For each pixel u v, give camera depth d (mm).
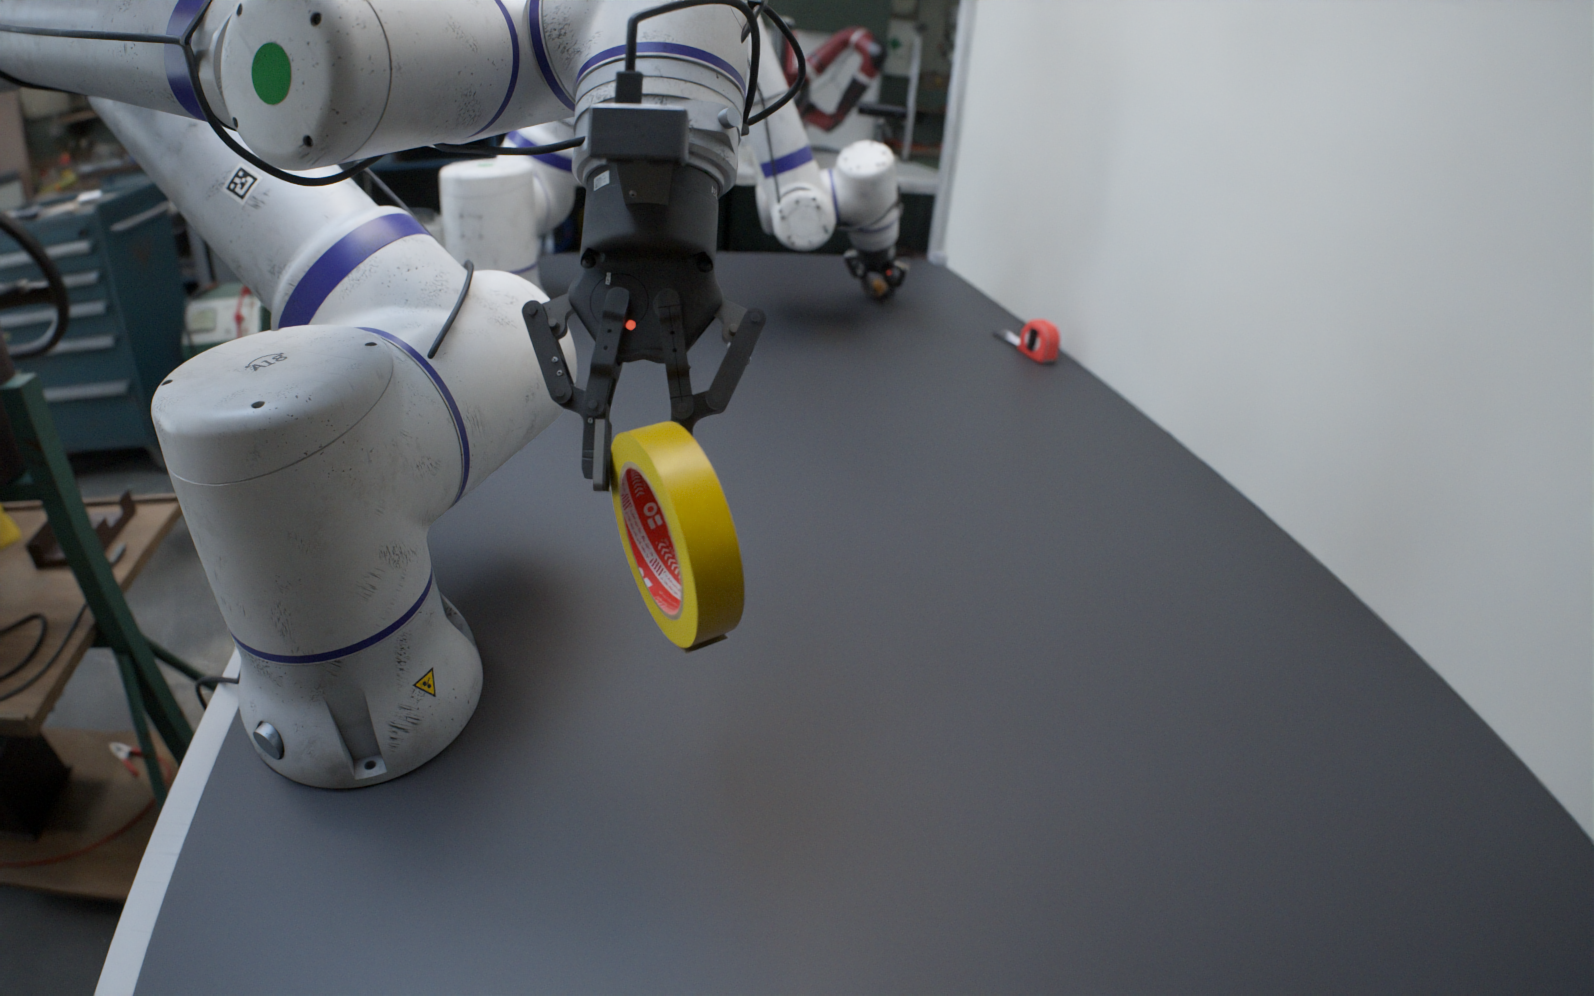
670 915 424
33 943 835
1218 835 479
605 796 498
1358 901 417
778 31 2728
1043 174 1382
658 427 361
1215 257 954
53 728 1110
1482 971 348
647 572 406
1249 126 850
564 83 410
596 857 455
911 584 730
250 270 520
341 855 427
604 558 734
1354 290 725
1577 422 468
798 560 753
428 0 318
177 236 2426
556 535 761
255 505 372
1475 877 416
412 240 546
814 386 1129
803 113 2999
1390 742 549
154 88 320
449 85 343
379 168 3722
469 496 811
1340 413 763
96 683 1365
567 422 979
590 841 465
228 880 393
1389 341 684
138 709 863
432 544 730
